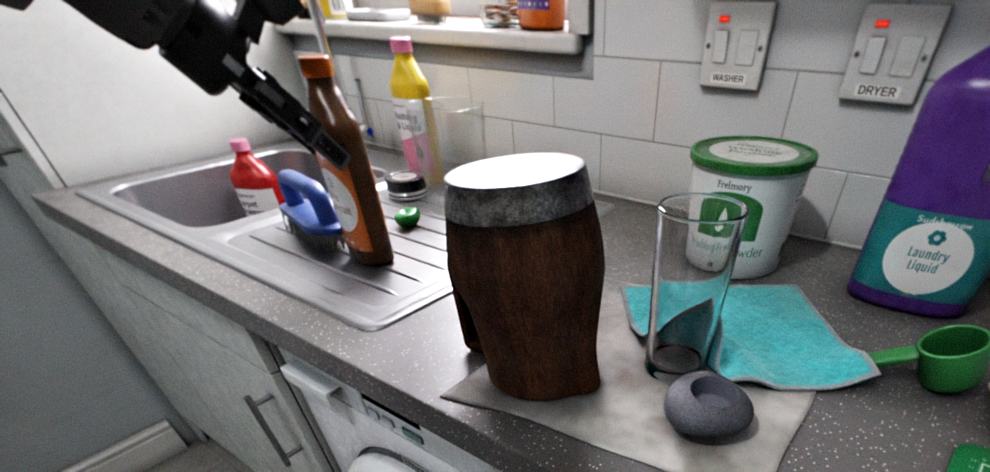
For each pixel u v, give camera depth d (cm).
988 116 43.1
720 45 63.9
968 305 54.1
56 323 135.5
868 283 56.5
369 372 48.7
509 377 43.4
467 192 33.5
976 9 50.7
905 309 55.7
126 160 98.2
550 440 41.4
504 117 90.4
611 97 77.2
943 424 42.4
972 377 42.6
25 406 137.5
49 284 131.2
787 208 57.2
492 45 81.5
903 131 59.5
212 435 152.0
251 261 67.4
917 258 52.1
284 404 85.8
